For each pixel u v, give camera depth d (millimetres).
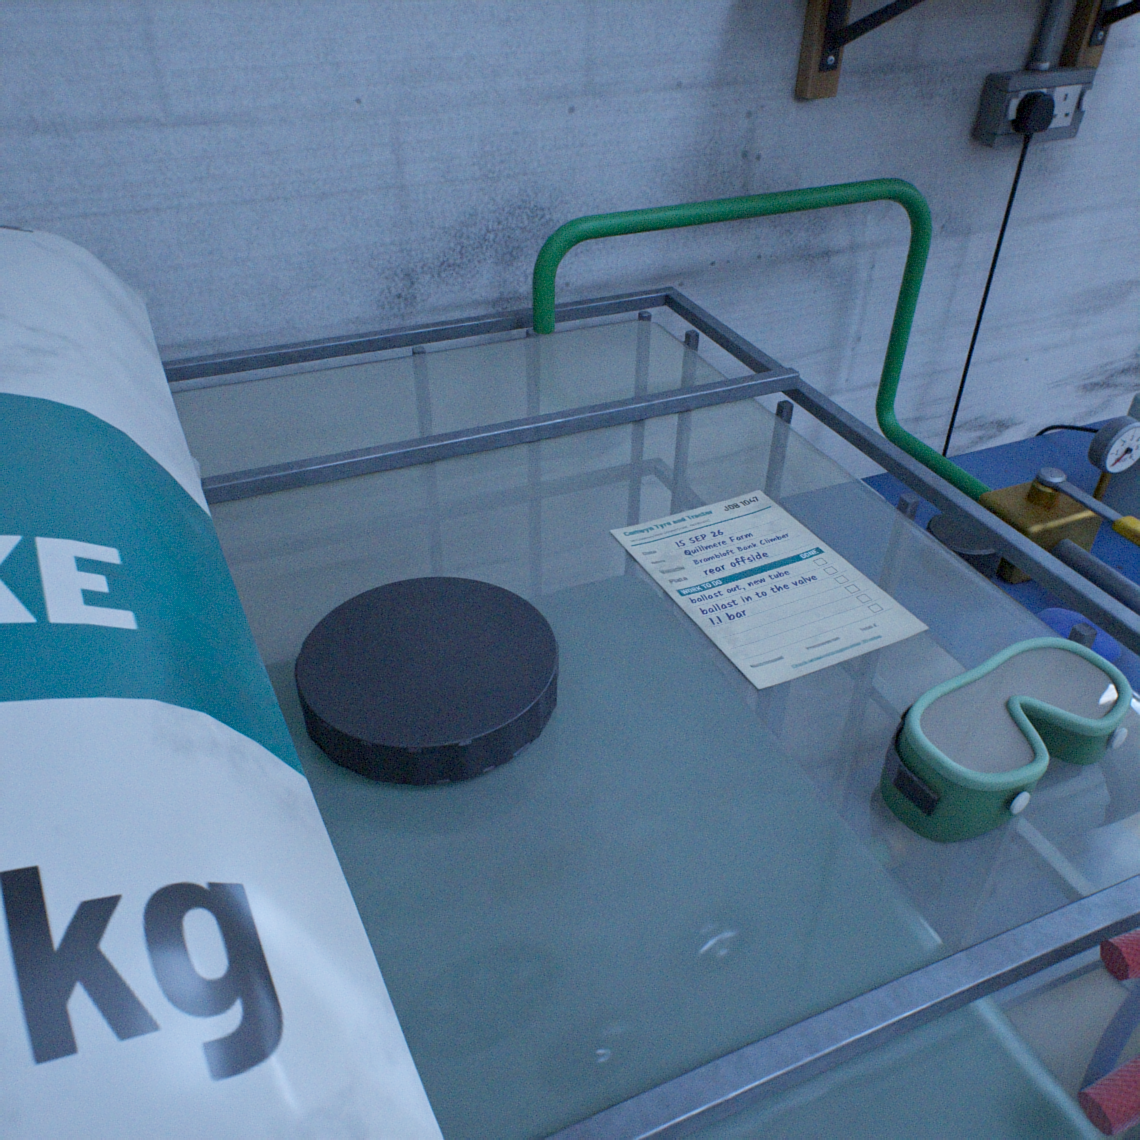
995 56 1335
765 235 1341
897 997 473
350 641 645
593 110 1154
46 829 267
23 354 452
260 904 279
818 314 1451
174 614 356
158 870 270
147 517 397
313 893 302
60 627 318
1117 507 1332
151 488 425
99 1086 241
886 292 1480
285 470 852
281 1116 254
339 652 637
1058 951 498
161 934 261
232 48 980
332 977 286
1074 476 1436
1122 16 1307
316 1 986
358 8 1004
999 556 1178
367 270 1149
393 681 616
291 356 1098
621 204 1232
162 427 511
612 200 1224
